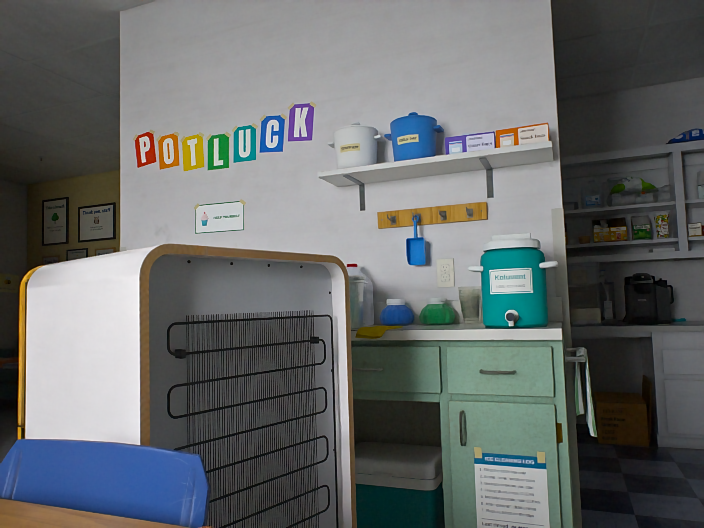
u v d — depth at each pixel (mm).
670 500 2569
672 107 4057
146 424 893
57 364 1099
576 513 1921
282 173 2448
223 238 2550
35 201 6571
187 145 2657
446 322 1993
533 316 1613
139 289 899
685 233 3717
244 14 2571
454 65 2174
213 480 1017
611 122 4209
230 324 1070
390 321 2049
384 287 2237
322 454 1266
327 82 2386
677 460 3182
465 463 1661
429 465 1817
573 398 1944
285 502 1142
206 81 2635
